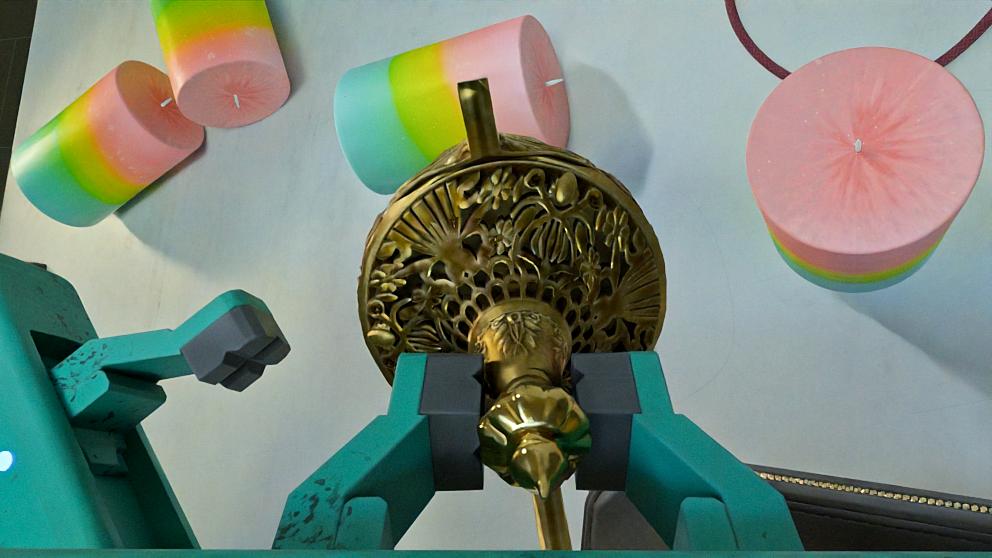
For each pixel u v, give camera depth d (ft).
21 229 1.859
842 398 1.014
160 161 1.518
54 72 1.891
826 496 0.776
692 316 1.116
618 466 0.391
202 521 1.473
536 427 0.349
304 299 1.440
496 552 0.274
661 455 0.355
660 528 0.376
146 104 1.487
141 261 1.654
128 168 1.505
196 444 1.508
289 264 1.469
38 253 1.816
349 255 1.408
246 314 0.548
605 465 0.391
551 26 1.289
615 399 0.378
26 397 0.532
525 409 0.349
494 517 1.208
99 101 1.450
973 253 0.971
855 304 1.023
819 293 1.045
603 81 1.232
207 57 1.348
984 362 0.950
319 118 1.488
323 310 1.417
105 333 1.672
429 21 1.404
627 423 0.374
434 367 0.404
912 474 0.966
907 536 0.718
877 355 1.003
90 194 1.536
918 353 0.982
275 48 1.444
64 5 1.913
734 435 1.067
